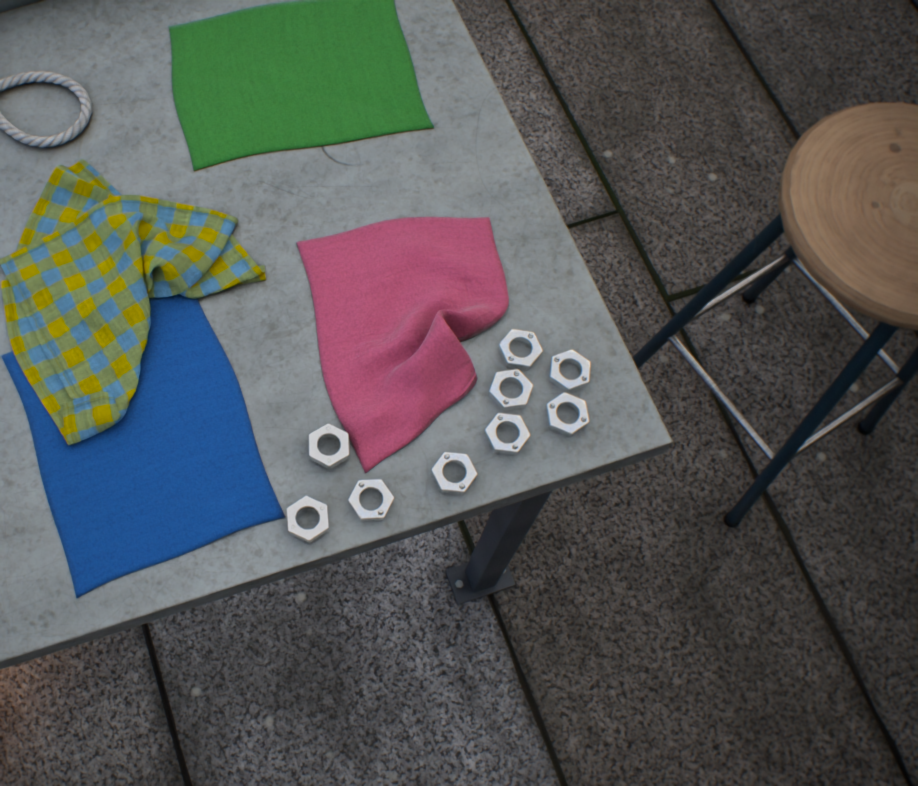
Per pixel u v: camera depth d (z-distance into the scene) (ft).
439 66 3.753
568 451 3.179
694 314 5.116
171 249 3.390
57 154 3.689
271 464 3.211
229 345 3.371
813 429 4.746
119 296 3.370
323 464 3.170
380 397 3.251
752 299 6.116
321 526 3.081
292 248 3.495
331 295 3.416
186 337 3.384
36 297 3.448
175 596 3.071
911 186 4.076
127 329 3.352
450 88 3.714
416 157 3.609
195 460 3.225
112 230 3.490
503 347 3.284
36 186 3.642
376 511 3.104
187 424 3.272
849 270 3.948
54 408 3.308
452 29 3.815
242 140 3.665
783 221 4.109
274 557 3.101
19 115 3.764
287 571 3.101
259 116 3.703
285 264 3.474
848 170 4.117
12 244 3.557
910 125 4.185
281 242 3.506
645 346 5.574
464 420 3.234
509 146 3.608
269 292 3.437
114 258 3.465
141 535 3.142
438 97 3.701
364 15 3.854
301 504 3.110
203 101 3.740
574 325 3.338
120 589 3.087
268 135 3.668
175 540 3.130
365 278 3.429
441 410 3.241
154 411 3.294
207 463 3.219
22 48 3.882
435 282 3.409
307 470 3.198
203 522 3.147
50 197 3.601
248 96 3.740
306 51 3.804
